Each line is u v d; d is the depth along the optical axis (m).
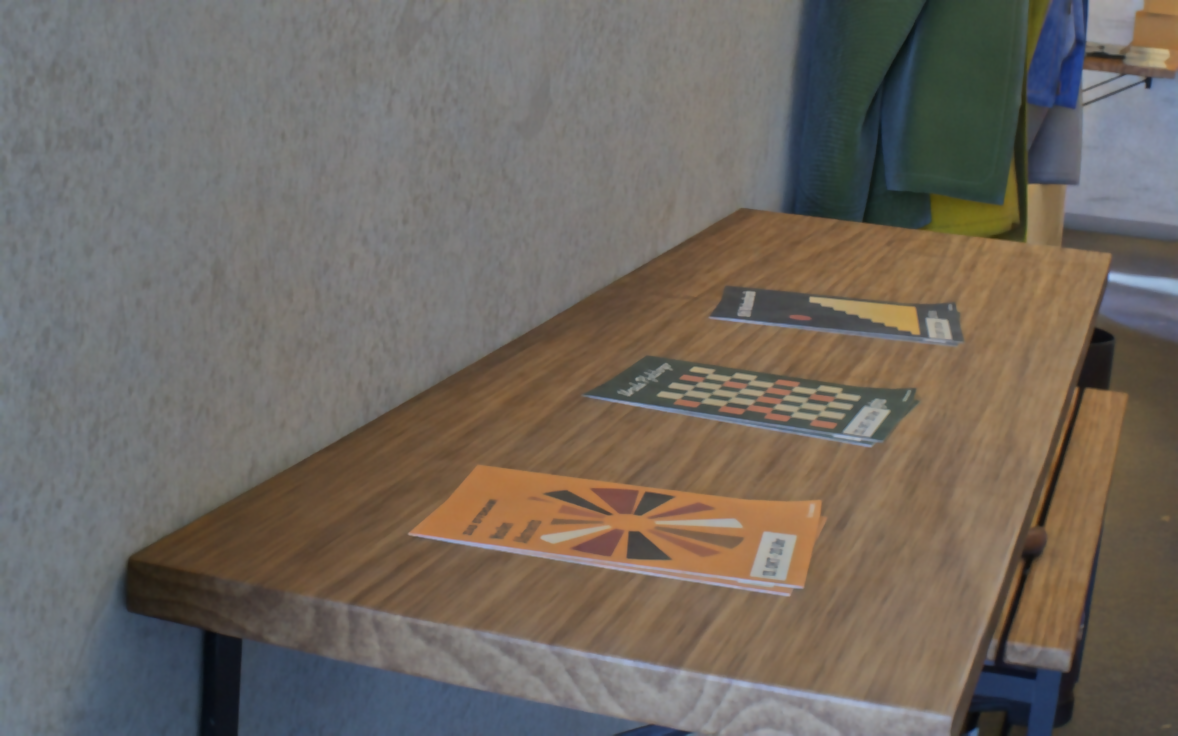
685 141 1.485
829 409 1.036
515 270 1.149
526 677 0.698
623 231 1.354
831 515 0.860
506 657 0.700
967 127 1.809
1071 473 2.616
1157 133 7.498
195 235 0.780
